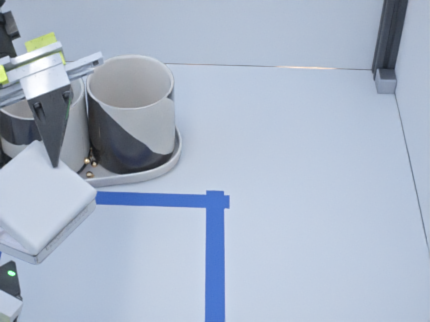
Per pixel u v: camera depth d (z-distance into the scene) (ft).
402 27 4.156
